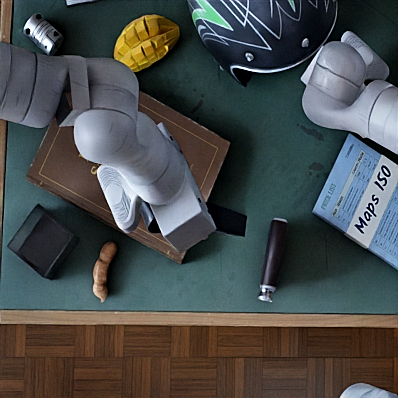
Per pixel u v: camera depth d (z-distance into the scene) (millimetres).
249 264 1522
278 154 1551
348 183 1545
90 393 2165
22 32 1480
